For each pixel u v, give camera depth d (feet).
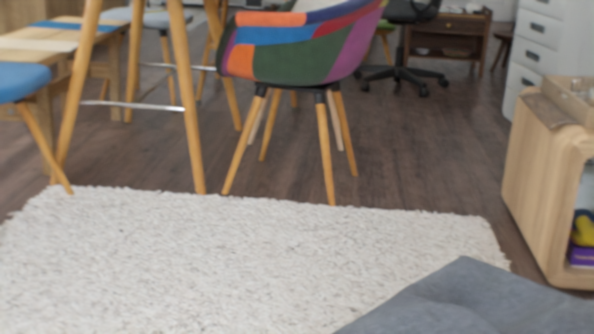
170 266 6.184
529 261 6.870
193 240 6.709
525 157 7.192
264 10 24.496
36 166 8.616
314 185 8.523
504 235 7.427
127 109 10.424
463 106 12.763
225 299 5.680
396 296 2.721
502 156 10.043
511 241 7.293
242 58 7.268
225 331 5.301
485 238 7.131
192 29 19.558
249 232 6.956
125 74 13.724
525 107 7.351
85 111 11.068
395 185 8.678
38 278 5.863
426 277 2.972
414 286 2.860
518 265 6.774
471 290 2.986
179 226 7.002
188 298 5.696
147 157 9.158
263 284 6.005
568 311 2.453
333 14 6.804
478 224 7.473
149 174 8.569
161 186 8.215
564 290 6.348
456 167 9.465
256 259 6.443
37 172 8.424
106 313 5.437
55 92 9.205
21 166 8.587
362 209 7.739
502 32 16.136
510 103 11.827
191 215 7.290
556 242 6.158
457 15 14.983
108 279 5.940
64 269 6.032
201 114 11.276
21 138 9.615
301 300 5.787
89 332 5.167
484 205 8.209
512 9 24.976
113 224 6.995
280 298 5.775
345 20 6.992
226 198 7.816
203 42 17.660
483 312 2.903
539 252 6.464
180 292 5.768
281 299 5.761
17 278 5.862
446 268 3.052
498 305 2.925
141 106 7.842
